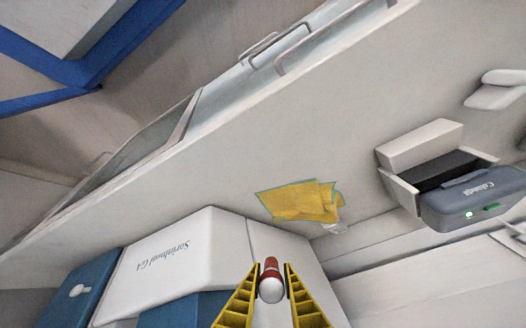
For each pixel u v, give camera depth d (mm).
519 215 403
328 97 197
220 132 201
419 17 156
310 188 321
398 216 508
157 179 235
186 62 832
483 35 181
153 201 267
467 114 270
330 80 182
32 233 433
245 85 357
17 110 471
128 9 574
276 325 225
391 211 526
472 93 239
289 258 368
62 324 257
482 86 226
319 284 383
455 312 356
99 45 626
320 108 205
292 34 528
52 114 876
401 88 208
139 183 233
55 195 1036
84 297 277
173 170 229
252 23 776
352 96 202
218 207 318
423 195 263
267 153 242
